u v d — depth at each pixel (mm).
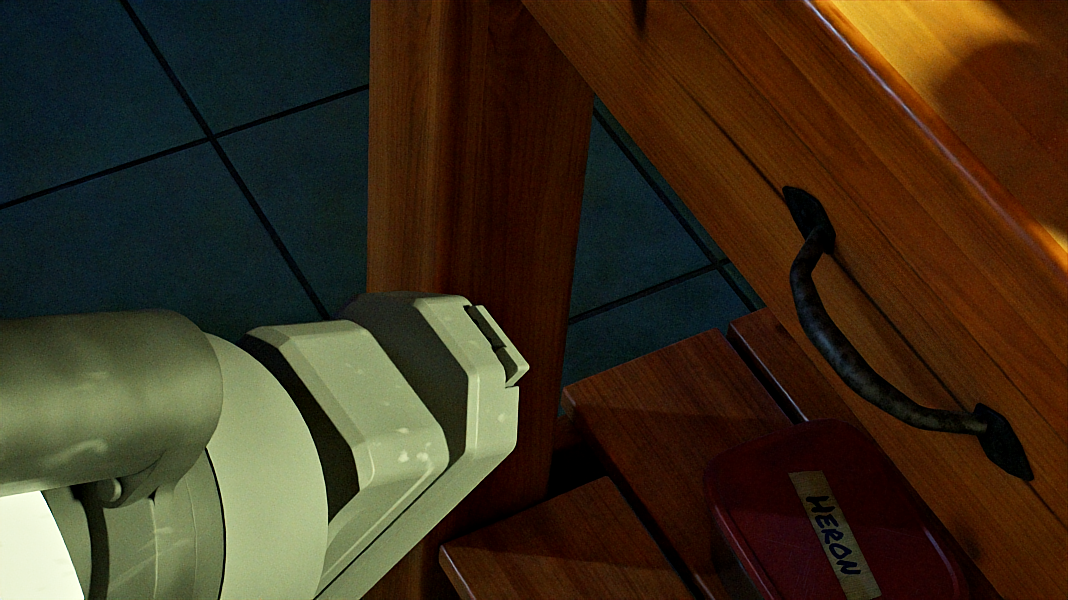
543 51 1095
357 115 1921
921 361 755
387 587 1471
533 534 1376
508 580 1352
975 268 640
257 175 1866
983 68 657
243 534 492
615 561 1366
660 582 1358
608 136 1924
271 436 510
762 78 712
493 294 1216
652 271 1822
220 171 1867
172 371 450
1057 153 635
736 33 718
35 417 412
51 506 456
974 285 643
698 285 1815
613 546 1374
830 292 795
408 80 1123
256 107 1920
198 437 461
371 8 1137
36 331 425
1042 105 648
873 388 733
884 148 662
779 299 831
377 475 539
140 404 440
